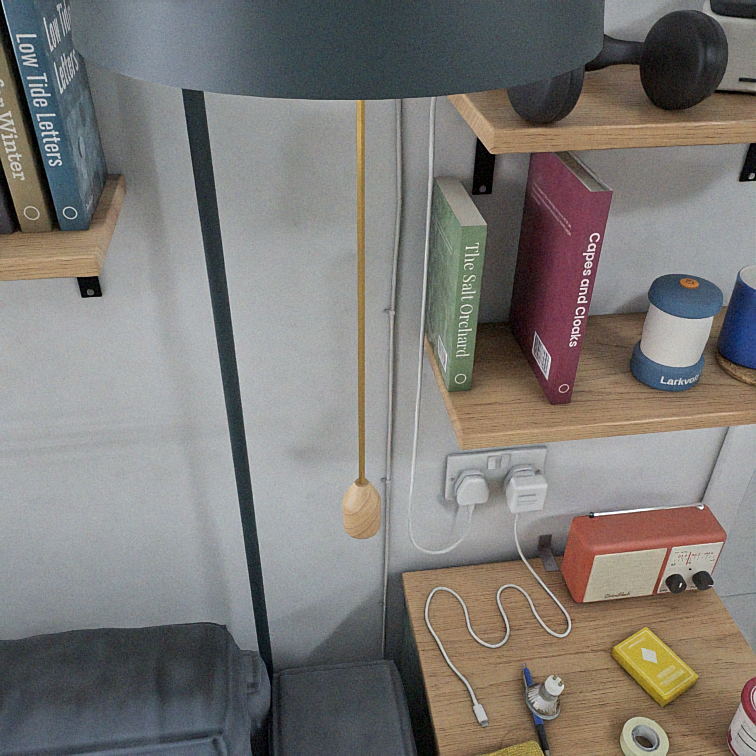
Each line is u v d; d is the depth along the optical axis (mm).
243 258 848
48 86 588
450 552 1196
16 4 553
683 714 994
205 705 767
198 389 943
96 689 768
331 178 809
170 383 931
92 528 1053
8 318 849
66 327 866
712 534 1081
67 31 644
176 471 1015
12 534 1038
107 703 757
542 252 799
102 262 644
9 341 866
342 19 181
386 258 875
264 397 965
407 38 185
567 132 593
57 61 604
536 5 197
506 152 596
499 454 1074
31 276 624
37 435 947
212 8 184
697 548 1082
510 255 897
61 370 898
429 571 1180
